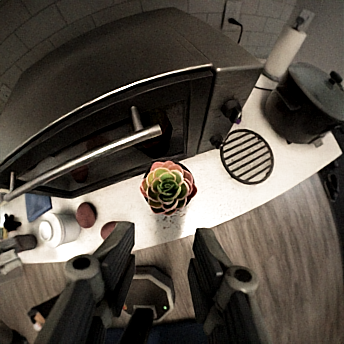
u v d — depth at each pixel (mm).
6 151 122
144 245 326
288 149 361
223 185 352
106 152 122
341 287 658
